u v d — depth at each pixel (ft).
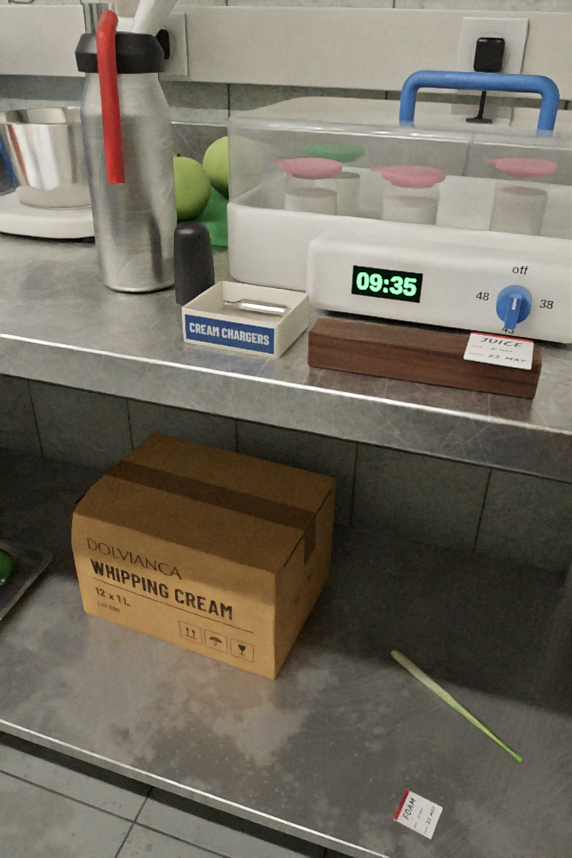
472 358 1.538
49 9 3.401
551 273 1.732
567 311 1.757
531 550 4.219
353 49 3.051
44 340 1.835
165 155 1.992
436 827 2.775
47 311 2.012
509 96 2.946
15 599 3.718
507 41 2.820
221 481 3.613
